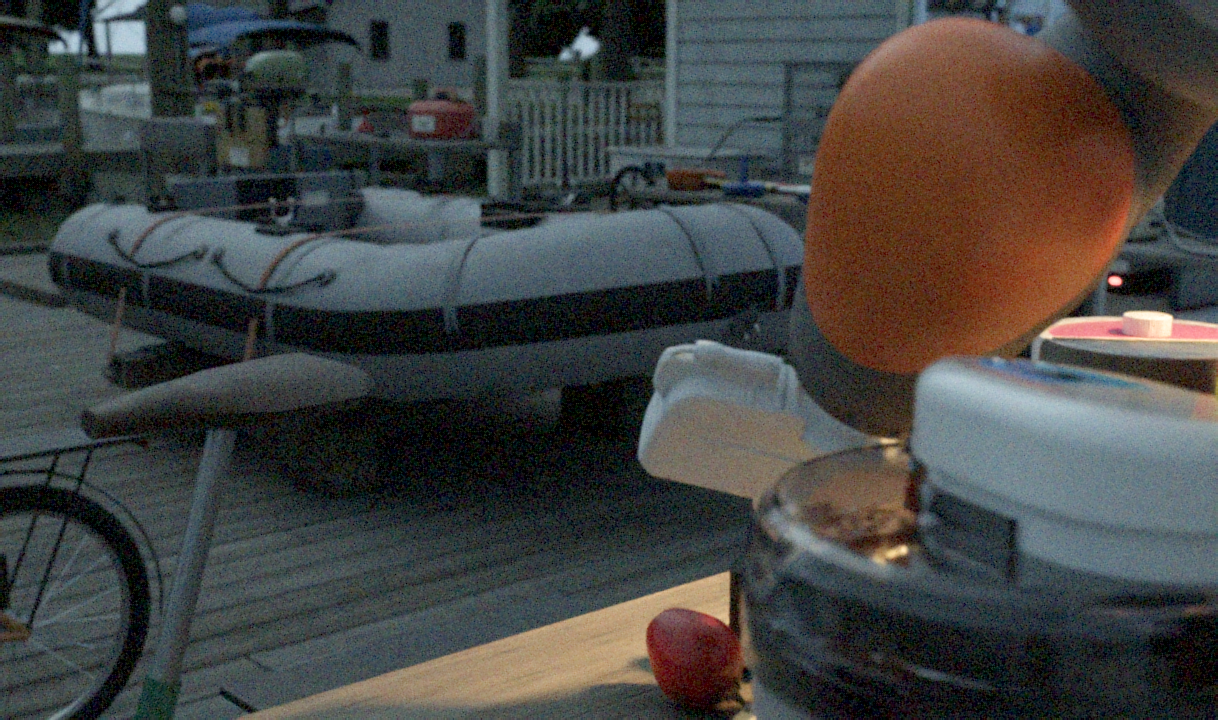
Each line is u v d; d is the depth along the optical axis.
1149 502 0.476
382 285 4.016
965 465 0.531
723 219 4.035
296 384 1.528
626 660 0.964
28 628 2.683
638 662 0.961
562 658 0.966
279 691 1.654
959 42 0.615
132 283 4.900
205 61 9.769
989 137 0.596
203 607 3.551
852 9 10.311
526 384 3.954
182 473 4.691
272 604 3.574
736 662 0.877
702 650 0.869
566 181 13.437
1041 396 0.505
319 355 4.150
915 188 0.613
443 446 5.033
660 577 3.776
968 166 0.599
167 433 5.184
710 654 0.869
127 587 2.853
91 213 5.345
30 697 2.776
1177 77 0.522
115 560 2.831
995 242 0.608
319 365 1.577
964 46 0.613
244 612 3.521
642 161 10.914
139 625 2.867
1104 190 0.623
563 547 4.003
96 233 5.198
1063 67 0.629
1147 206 0.697
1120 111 0.660
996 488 0.517
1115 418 0.482
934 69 0.608
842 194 0.645
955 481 0.545
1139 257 5.052
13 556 3.903
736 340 4.055
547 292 3.817
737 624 0.936
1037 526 0.508
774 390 0.787
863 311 0.671
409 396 4.120
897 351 0.678
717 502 4.417
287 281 4.274
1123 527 0.486
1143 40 0.514
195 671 3.183
